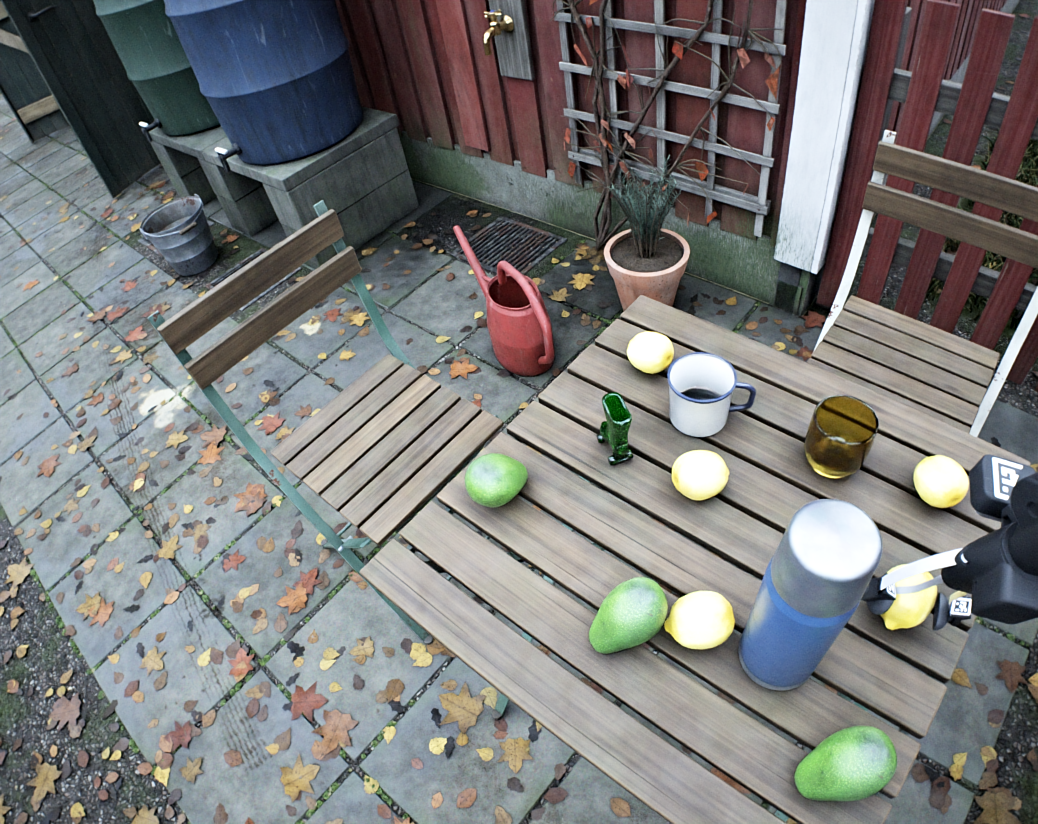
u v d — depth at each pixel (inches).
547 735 50.44
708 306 82.07
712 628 24.52
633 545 29.74
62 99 113.76
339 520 67.30
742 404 33.06
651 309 40.33
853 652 24.92
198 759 51.53
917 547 27.87
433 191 110.90
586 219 93.58
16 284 114.21
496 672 26.57
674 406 32.62
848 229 67.34
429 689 54.18
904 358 48.69
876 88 55.25
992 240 43.71
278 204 92.14
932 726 46.06
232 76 78.14
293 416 78.52
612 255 77.33
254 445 49.90
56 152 164.10
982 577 17.80
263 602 61.74
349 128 91.61
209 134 103.29
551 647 27.03
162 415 81.93
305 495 70.08
